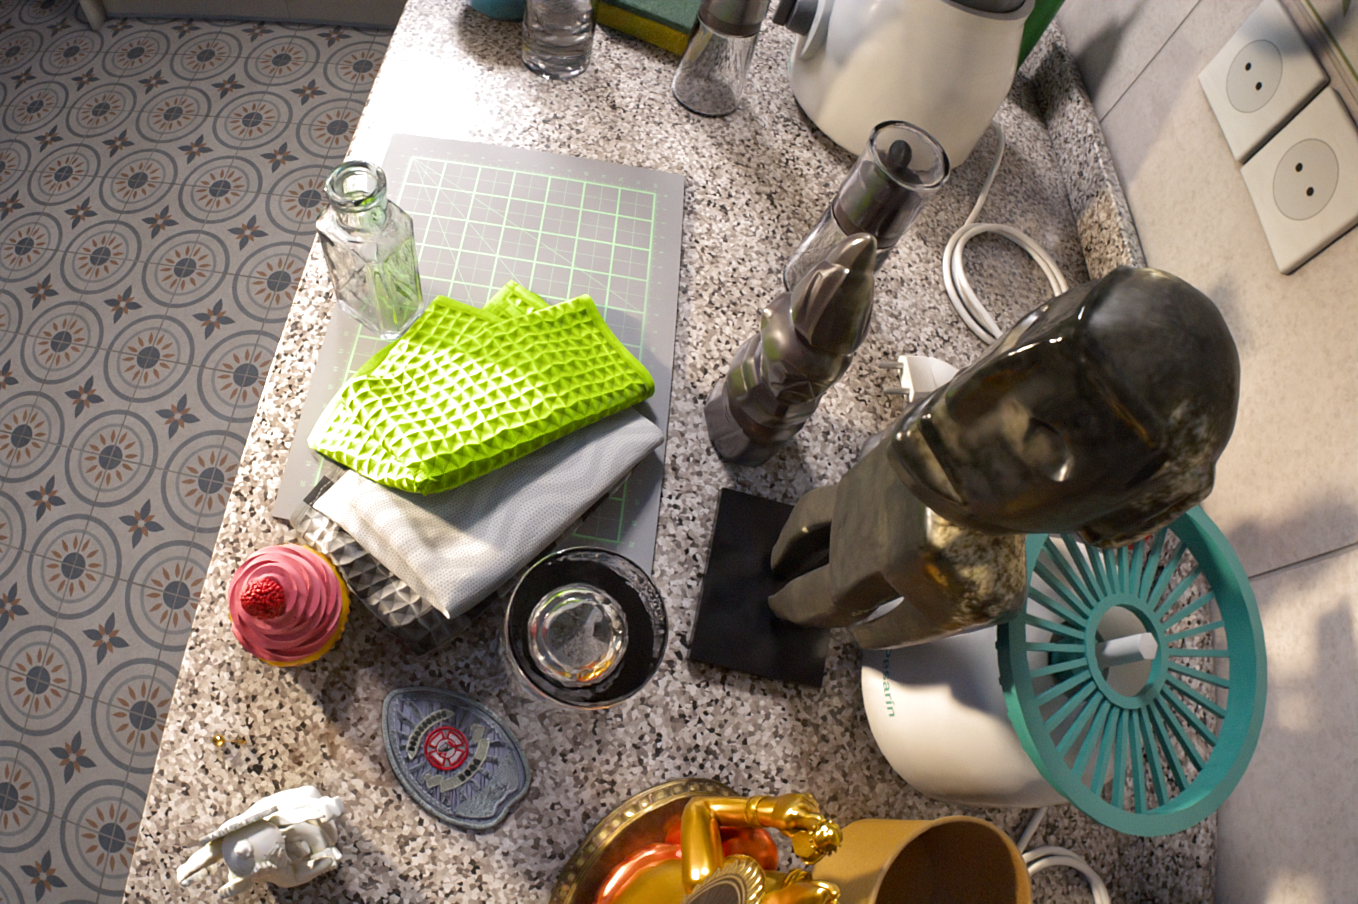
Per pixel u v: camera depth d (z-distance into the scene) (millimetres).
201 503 1364
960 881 307
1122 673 281
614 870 321
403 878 348
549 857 352
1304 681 262
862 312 313
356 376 462
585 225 511
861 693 382
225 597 411
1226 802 289
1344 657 241
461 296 488
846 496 296
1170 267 421
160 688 1222
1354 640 237
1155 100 438
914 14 432
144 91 1829
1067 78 533
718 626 393
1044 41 568
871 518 263
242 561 420
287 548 380
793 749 371
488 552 381
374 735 380
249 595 334
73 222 1650
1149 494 141
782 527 416
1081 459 149
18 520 1349
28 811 1122
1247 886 255
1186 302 133
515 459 400
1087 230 502
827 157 543
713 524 423
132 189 1686
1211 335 128
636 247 503
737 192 527
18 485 1379
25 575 1303
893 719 340
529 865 351
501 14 580
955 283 491
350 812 363
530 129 553
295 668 395
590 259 499
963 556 211
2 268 1602
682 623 402
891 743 345
